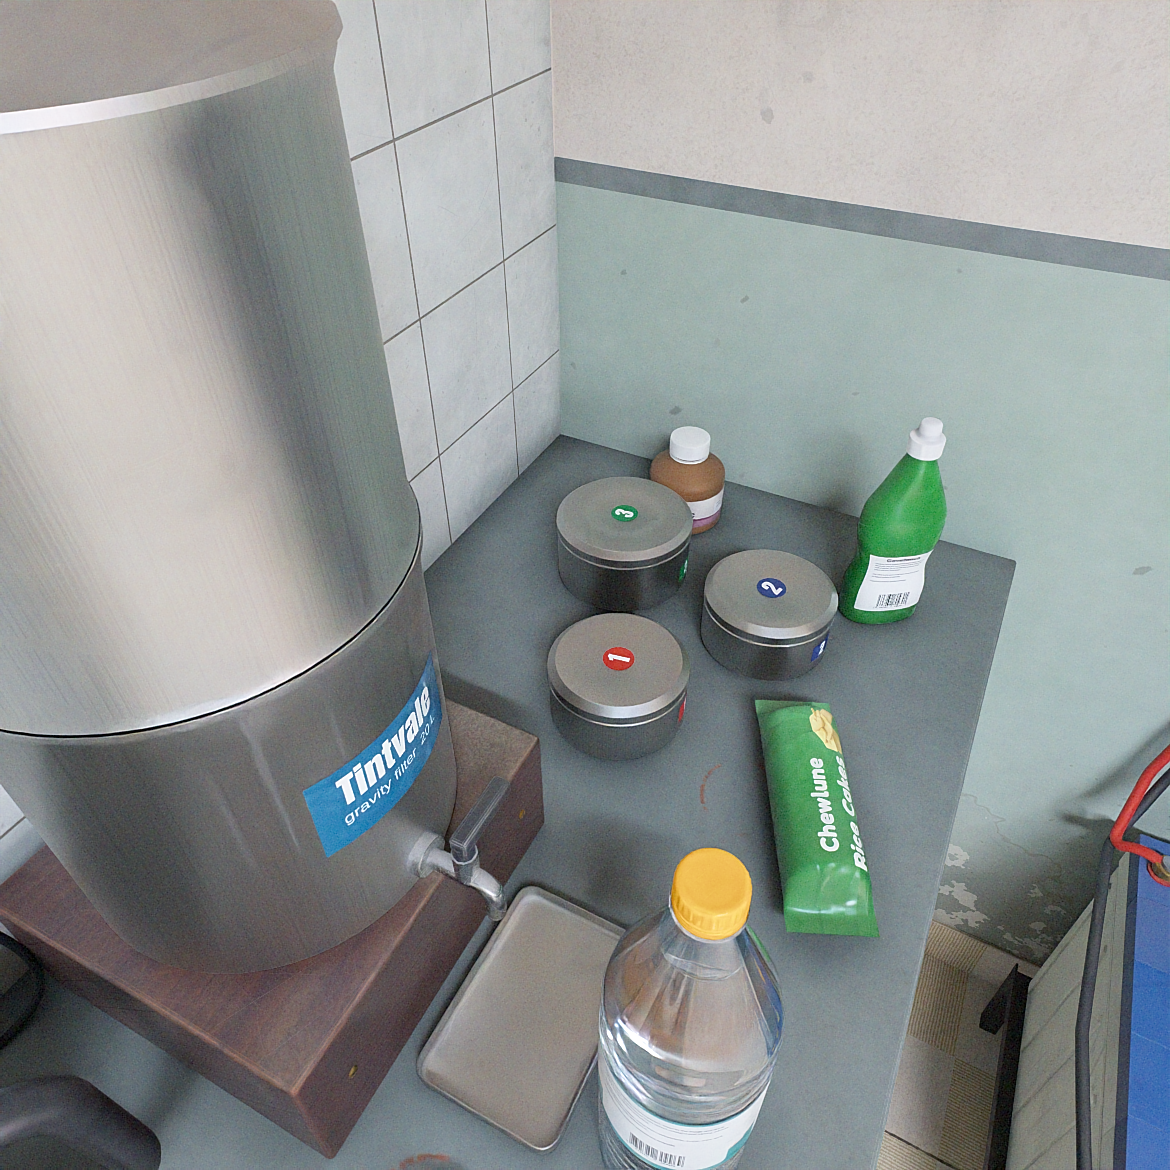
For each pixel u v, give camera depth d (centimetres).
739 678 84.8
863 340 92.1
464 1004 62.2
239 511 32.5
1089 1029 92.9
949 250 83.2
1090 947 98.0
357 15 64.3
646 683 74.9
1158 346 80.3
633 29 84.4
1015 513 96.1
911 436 77.6
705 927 34.4
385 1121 57.1
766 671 82.9
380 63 67.6
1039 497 93.8
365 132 68.3
